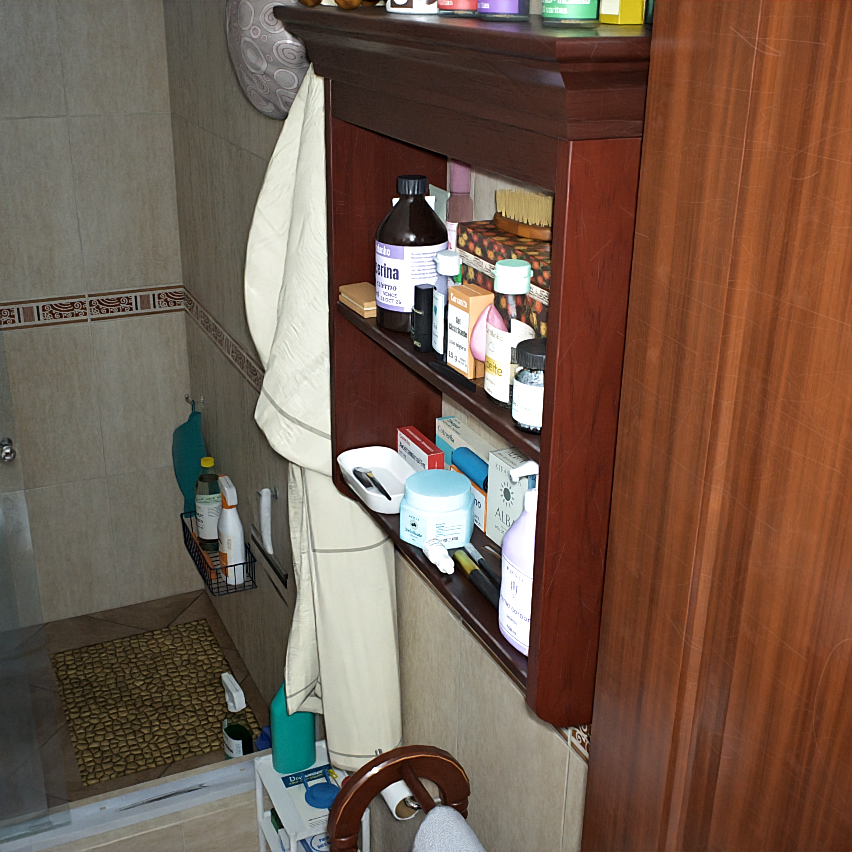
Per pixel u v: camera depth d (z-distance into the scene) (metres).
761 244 0.731
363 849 2.168
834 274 0.672
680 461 0.835
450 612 1.635
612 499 0.926
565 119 0.840
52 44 2.650
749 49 0.703
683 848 0.926
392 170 1.391
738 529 0.795
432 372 1.179
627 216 0.908
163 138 2.838
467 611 1.191
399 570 1.804
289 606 2.477
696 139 0.761
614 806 1.002
